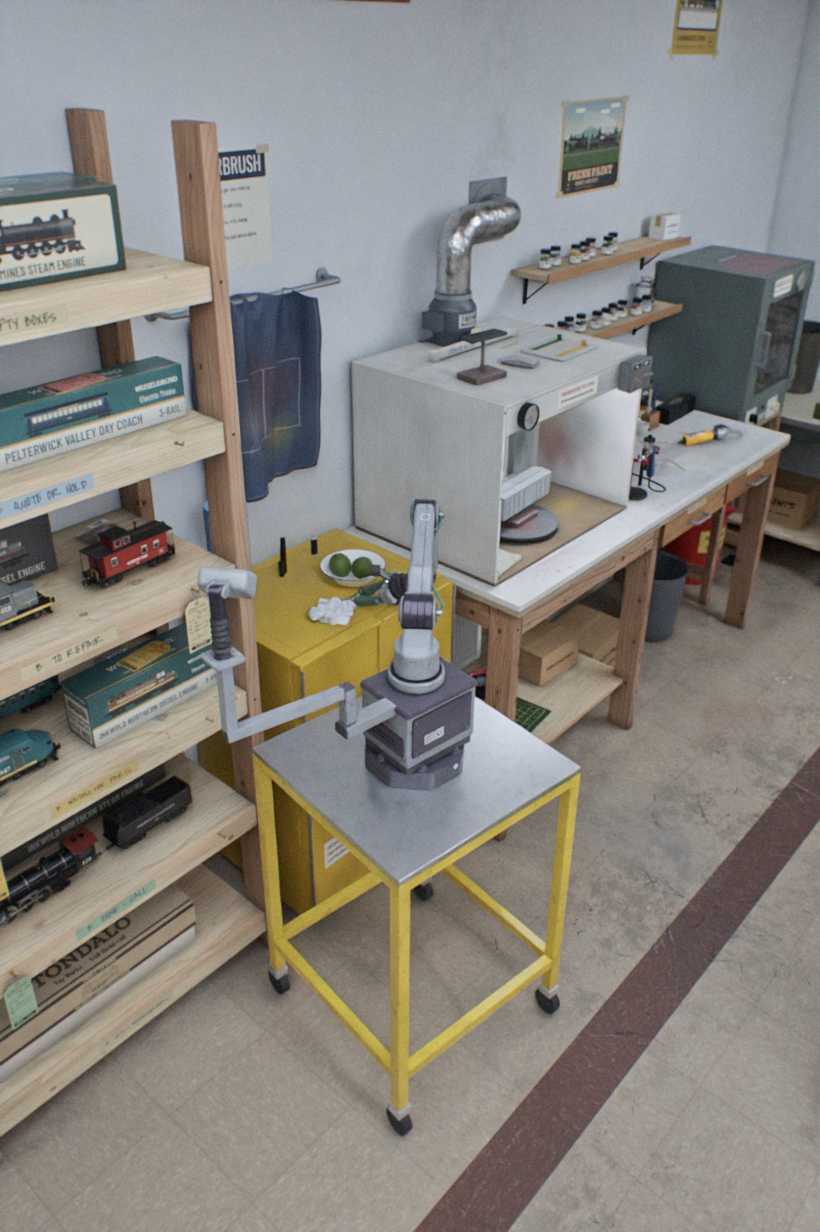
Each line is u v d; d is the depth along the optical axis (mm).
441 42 2795
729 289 3930
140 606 2060
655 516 3262
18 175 2027
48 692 2310
